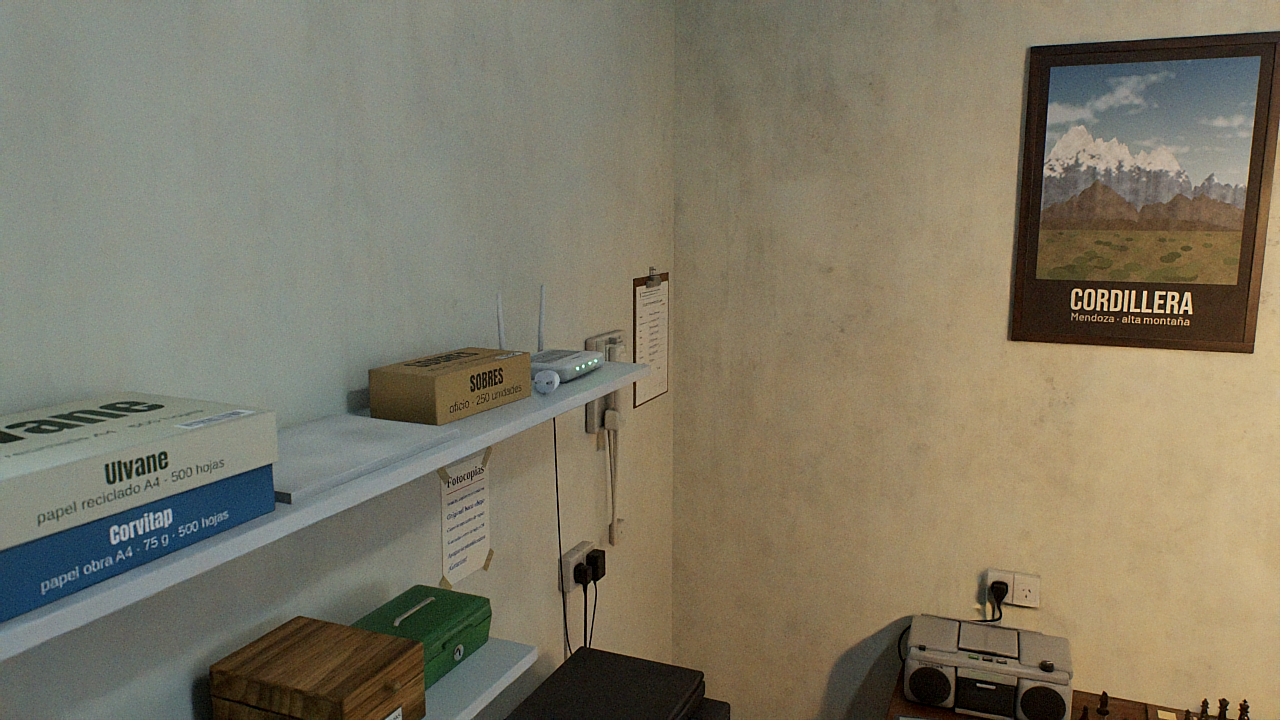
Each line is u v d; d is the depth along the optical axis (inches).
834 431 94.61
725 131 94.30
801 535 97.76
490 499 67.97
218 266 44.11
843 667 98.17
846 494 95.13
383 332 55.58
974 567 91.13
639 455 93.53
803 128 91.15
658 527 99.75
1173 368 81.61
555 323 75.37
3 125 34.63
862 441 93.62
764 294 95.32
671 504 102.96
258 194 46.06
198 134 42.58
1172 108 78.10
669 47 93.73
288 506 36.84
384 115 54.37
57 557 28.05
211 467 32.98
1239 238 77.65
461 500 64.32
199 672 44.65
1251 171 76.58
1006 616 90.63
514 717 64.26
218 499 33.65
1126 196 80.46
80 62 37.20
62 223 36.96
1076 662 88.69
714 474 100.65
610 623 89.61
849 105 89.08
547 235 73.20
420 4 56.76
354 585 54.66
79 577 28.77
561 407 55.99
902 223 88.82
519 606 72.98
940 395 89.88
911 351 90.33
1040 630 89.56
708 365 98.97
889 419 92.20
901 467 92.46
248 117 45.17
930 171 87.09
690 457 101.47
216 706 43.48
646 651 98.89
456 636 50.15
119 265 39.36
